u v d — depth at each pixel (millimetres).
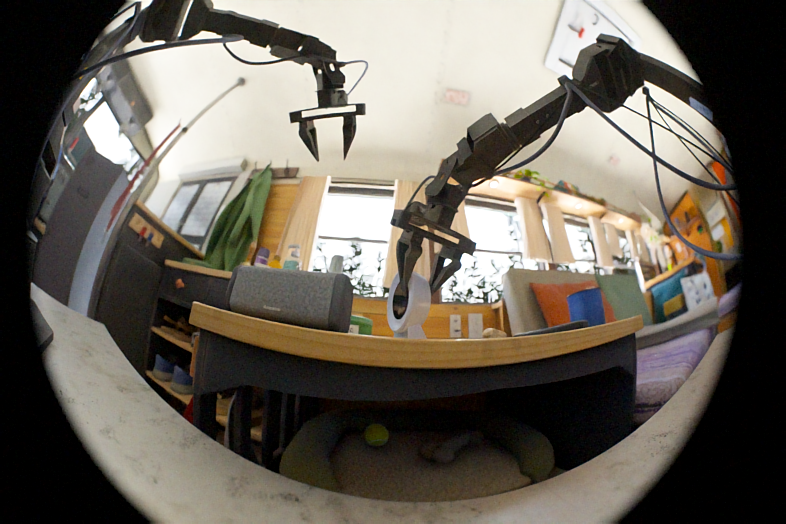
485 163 271
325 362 196
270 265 812
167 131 1023
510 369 193
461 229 1035
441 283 326
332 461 312
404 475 271
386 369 195
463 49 741
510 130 226
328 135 1213
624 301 668
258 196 997
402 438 472
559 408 324
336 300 223
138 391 74
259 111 1068
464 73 861
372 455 357
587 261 1087
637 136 705
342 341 187
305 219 1028
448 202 303
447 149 1232
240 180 1228
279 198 1151
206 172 1236
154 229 554
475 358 182
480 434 386
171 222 1079
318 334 189
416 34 707
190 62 628
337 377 189
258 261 814
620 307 651
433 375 193
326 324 215
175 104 858
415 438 472
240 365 184
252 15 509
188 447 57
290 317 218
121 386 58
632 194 1132
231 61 739
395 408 690
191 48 539
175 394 388
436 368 179
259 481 60
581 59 108
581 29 327
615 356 182
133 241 448
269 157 1280
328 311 218
